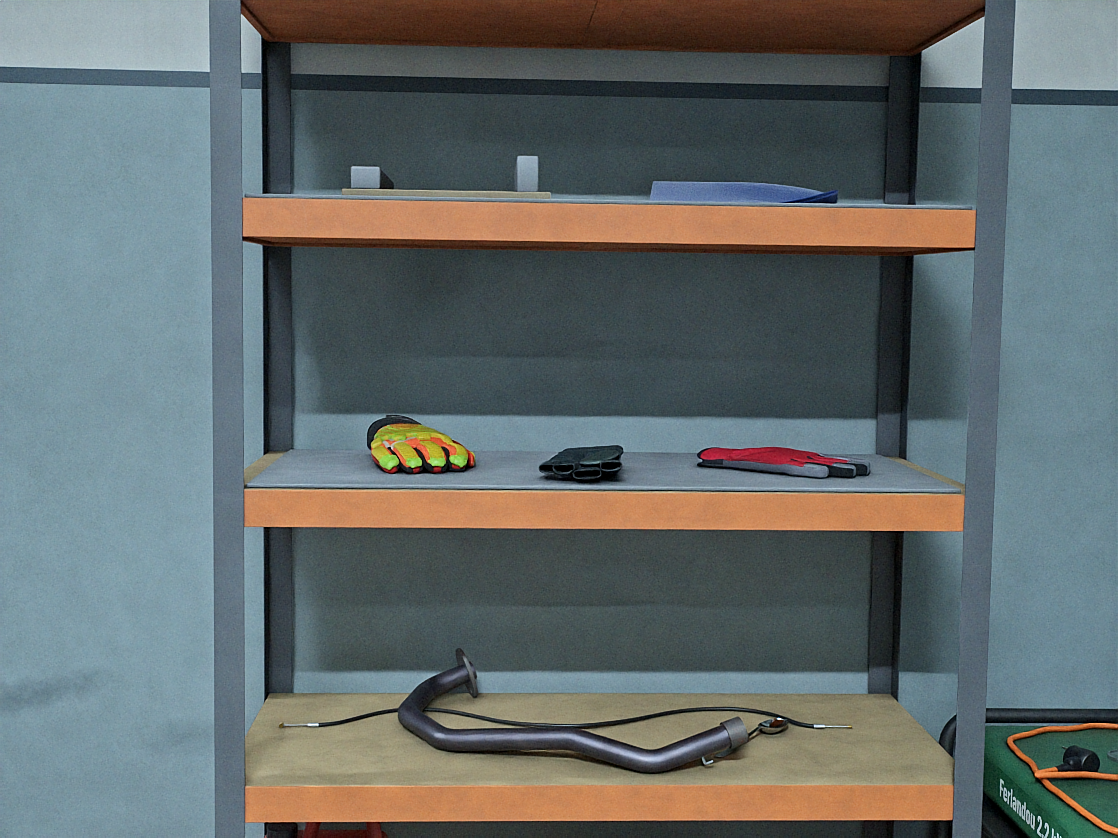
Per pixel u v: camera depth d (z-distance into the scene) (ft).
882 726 7.128
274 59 7.277
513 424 7.565
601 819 6.235
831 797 6.275
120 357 7.438
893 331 7.550
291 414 7.441
